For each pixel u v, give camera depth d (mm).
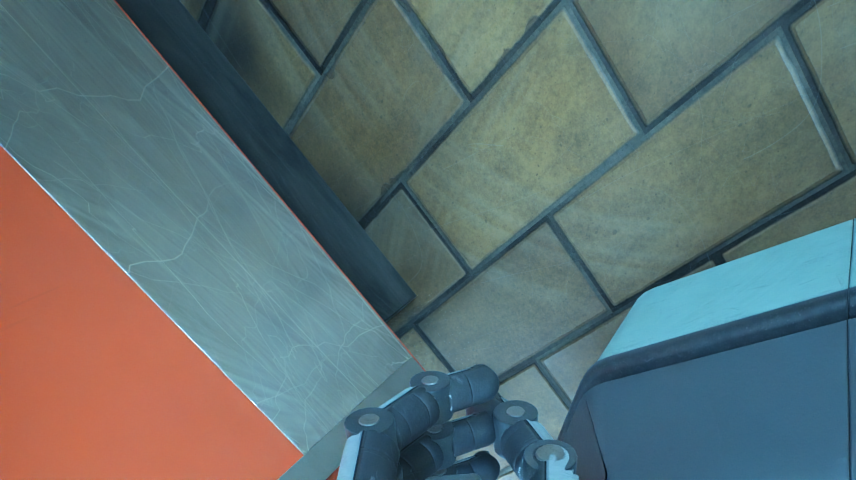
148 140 410
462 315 602
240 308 423
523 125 461
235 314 419
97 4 412
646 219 468
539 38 419
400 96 485
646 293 439
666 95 410
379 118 504
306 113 529
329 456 440
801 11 355
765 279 349
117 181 388
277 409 421
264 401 416
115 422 349
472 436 250
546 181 481
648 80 408
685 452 309
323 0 462
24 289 336
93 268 364
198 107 445
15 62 365
